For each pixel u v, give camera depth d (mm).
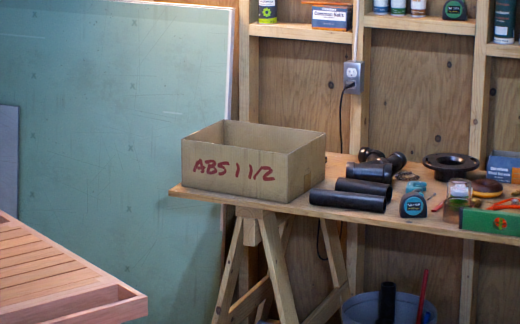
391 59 4080
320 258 4250
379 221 3466
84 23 4340
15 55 4474
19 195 4563
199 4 4308
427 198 3650
